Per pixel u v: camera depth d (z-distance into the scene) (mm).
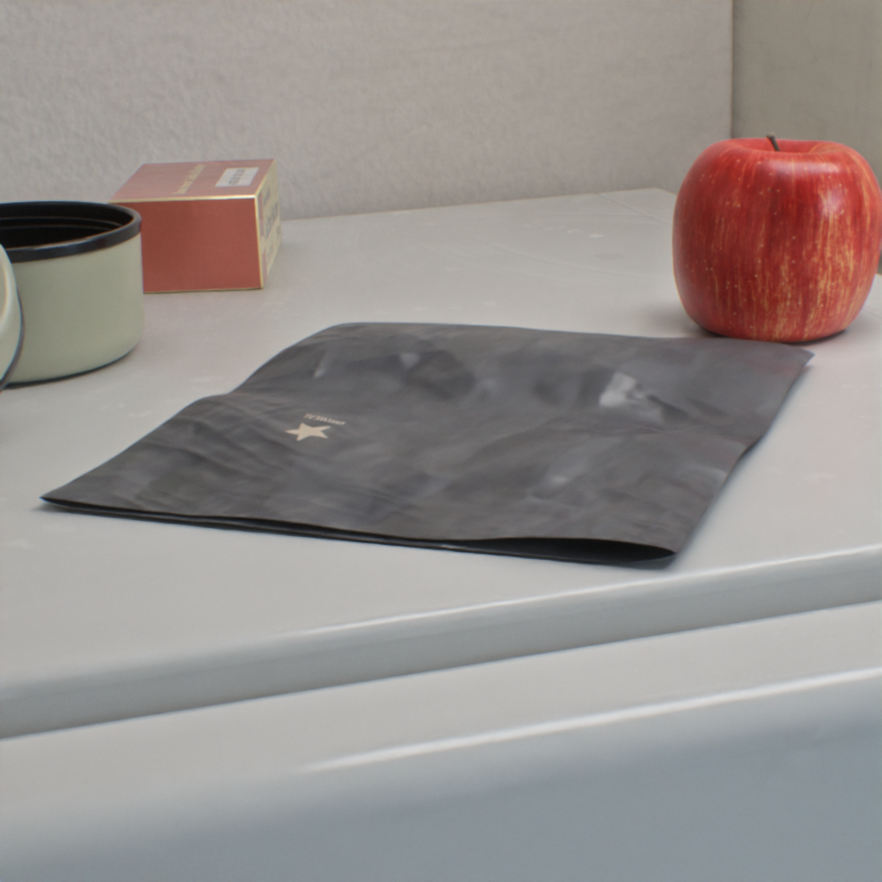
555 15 960
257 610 442
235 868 369
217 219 766
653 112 990
